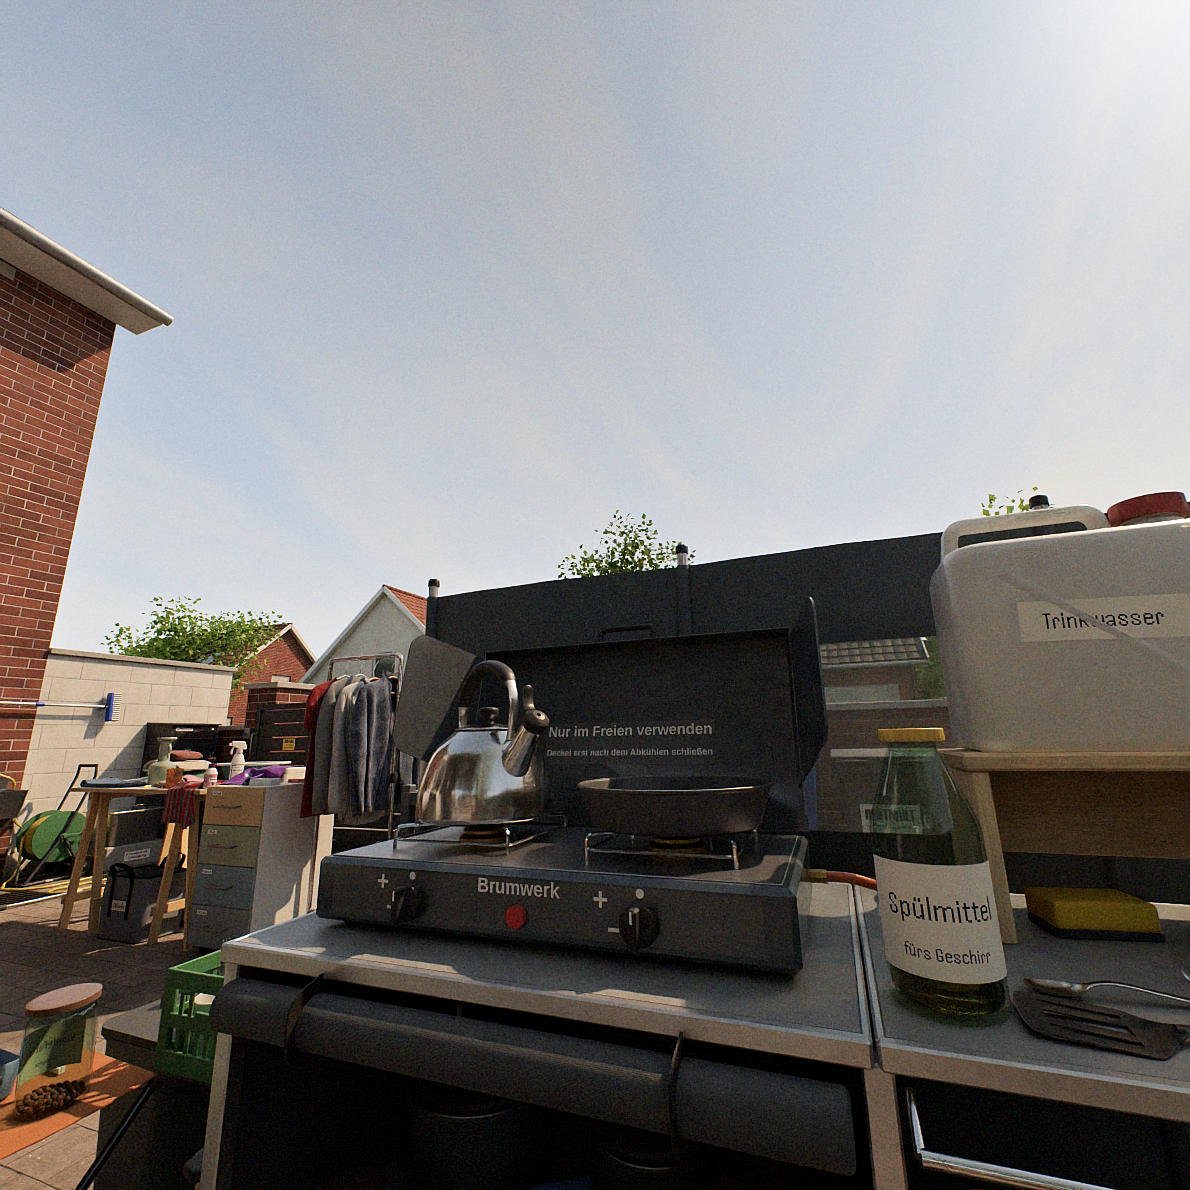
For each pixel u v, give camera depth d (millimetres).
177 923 3212
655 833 613
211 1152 593
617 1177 675
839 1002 469
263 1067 655
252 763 3388
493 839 763
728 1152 803
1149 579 615
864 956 565
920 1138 373
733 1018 445
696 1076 427
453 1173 700
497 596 1236
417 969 553
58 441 5166
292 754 5368
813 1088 405
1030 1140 757
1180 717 583
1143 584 616
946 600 716
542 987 508
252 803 2893
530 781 756
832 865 908
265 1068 657
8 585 4743
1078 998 468
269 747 5490
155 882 3131
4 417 4831
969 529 755
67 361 5294
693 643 996
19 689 4739
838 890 799
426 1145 719
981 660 658
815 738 733
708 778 810
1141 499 677
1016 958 551
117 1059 1122
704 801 605
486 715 821
